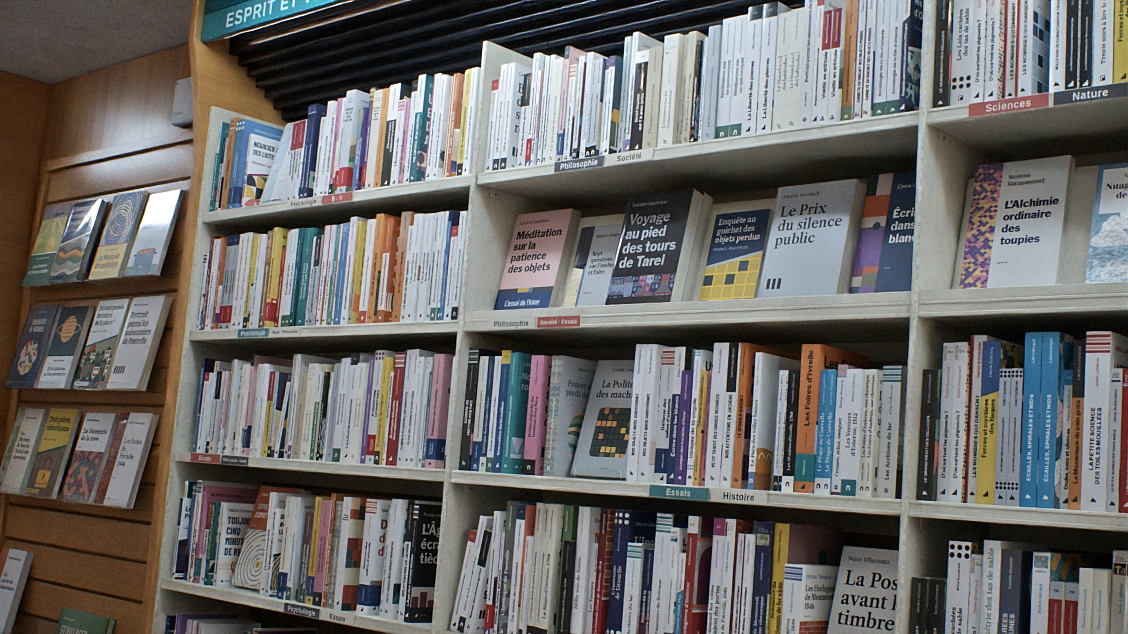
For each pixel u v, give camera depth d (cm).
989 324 191.7
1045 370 176.5
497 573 237.7
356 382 269.8
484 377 246.8
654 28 253.8
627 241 233.9
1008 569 176.3
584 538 225.3
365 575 259.8
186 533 305.2
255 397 293.0
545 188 252.5
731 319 209.6
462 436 247.7
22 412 382.1
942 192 194.8
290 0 292.7
